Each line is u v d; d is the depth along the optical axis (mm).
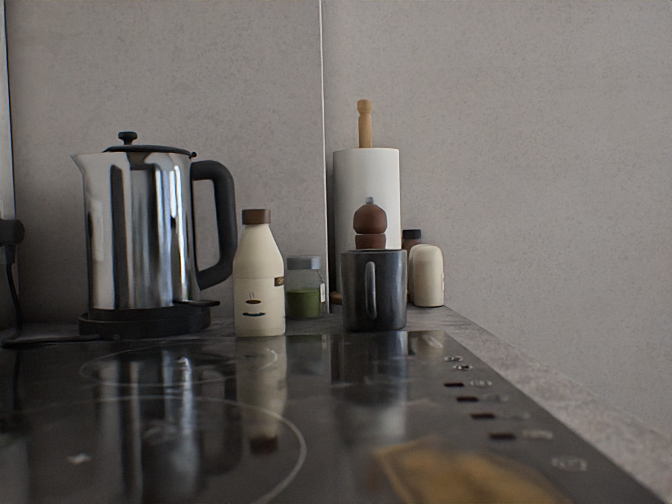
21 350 686
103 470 344
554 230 1147
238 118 912
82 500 307
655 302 1164
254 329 738
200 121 910
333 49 1111
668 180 1154
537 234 1146
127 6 897
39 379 553
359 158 998
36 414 450
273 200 920
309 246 926
